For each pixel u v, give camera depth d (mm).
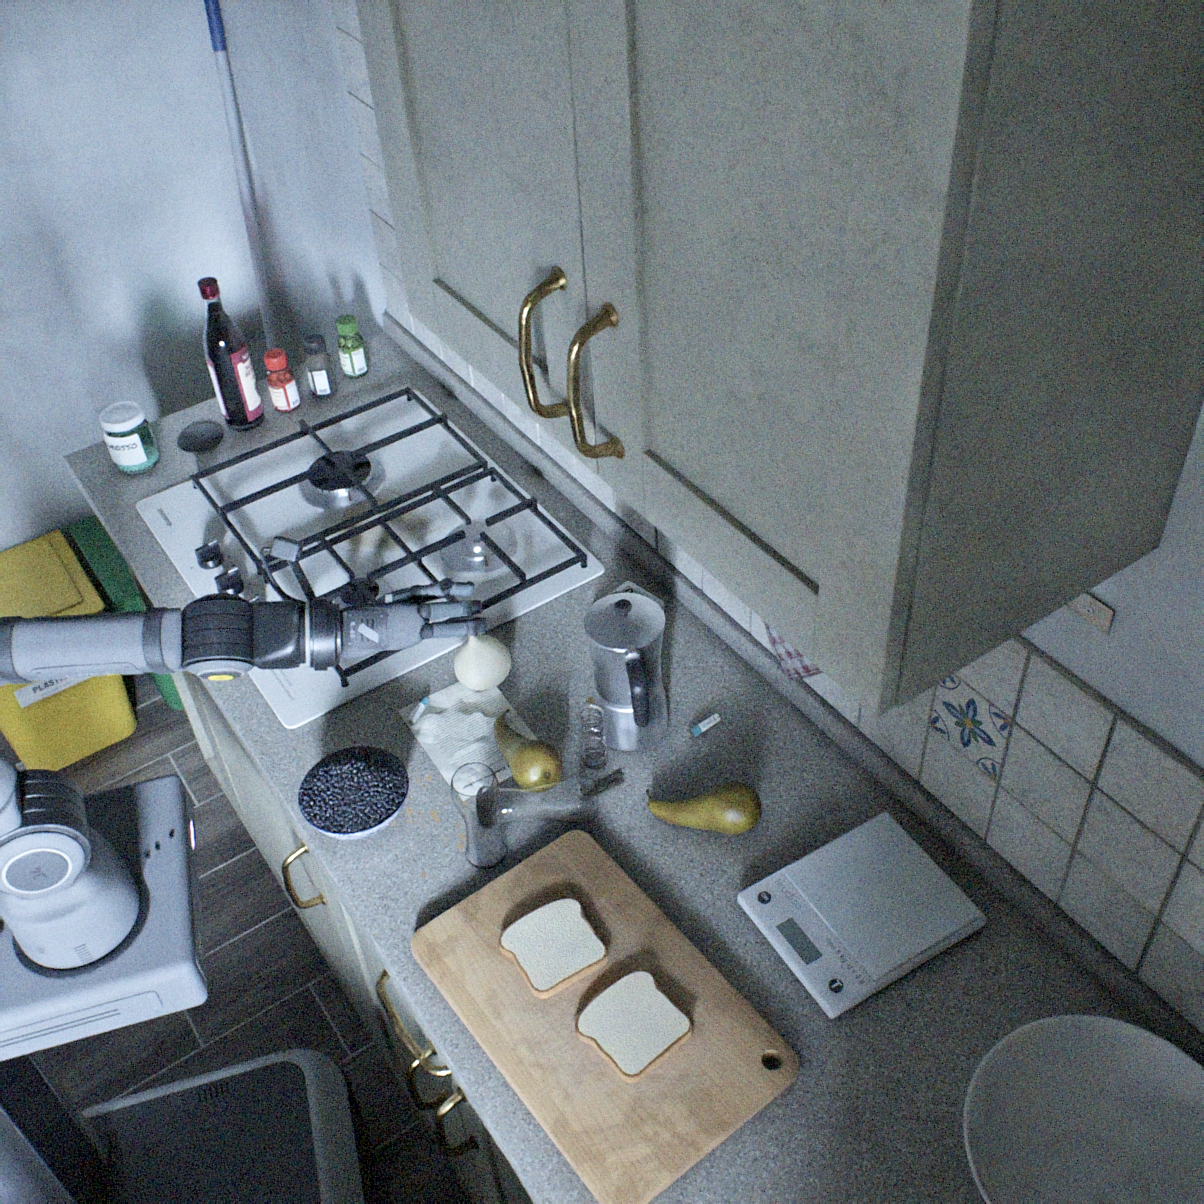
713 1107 1270
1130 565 1104
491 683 1685
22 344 2582
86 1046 2353
